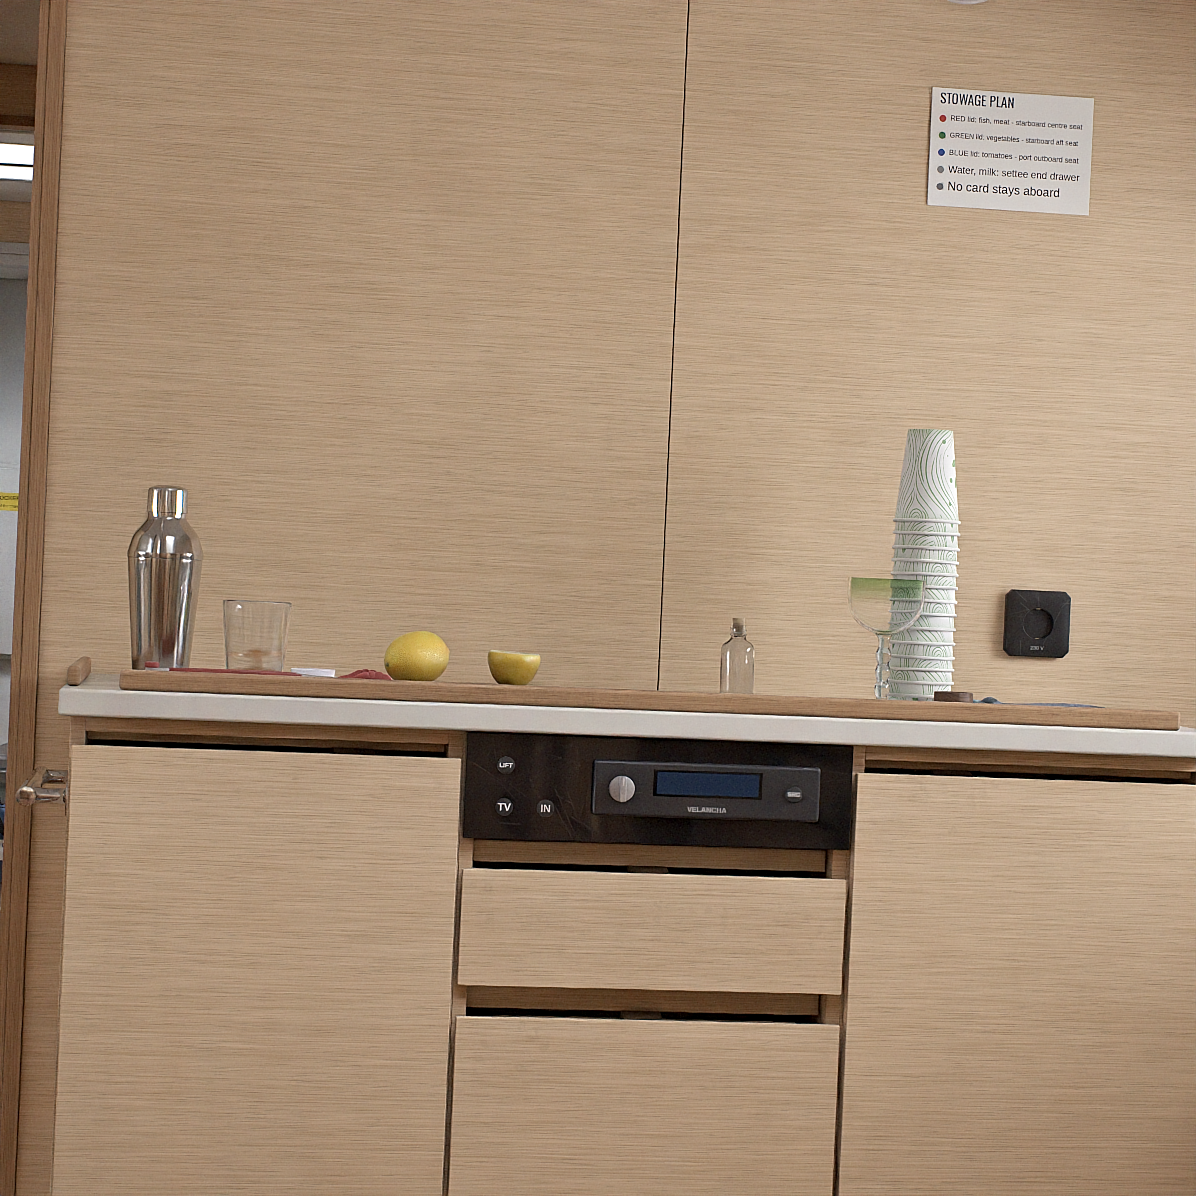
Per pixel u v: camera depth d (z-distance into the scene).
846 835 3.115
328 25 3.464
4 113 5.419
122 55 3.430
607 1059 3.081
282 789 3.029
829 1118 3.116
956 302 3.577
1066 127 3.591
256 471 3.458
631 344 3.520
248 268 3.454
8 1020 3.419
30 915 3.427
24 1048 3.428
